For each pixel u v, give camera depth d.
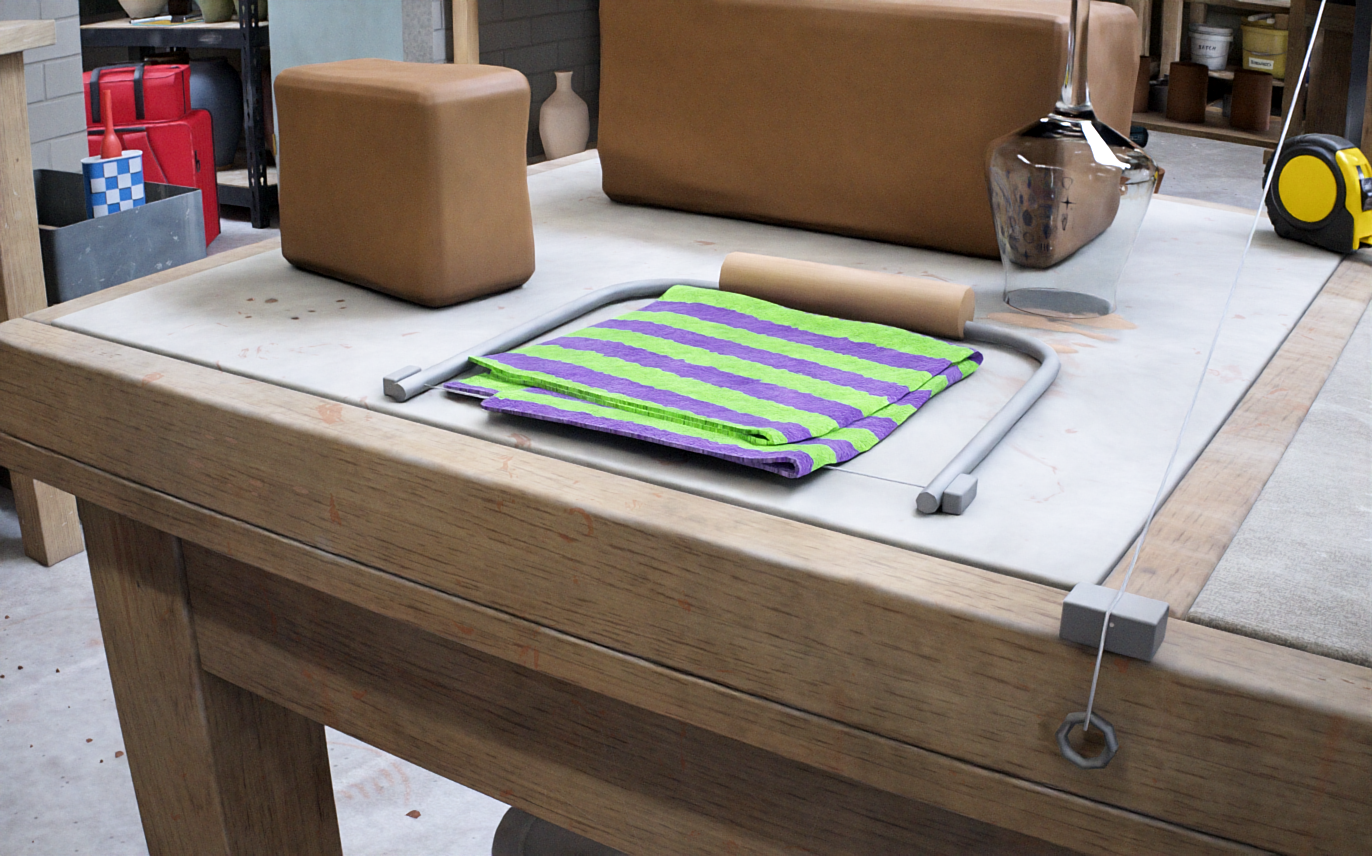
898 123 0.789
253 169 3.957
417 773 1.606
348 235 0.718
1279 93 6.648
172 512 0.627
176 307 0.705
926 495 0.482
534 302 0.709
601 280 0.746
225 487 0.599
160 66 3.643
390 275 0.701
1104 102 0.804
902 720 0.452
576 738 0.582
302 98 0.714
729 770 0.544
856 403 0.561
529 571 0.517
